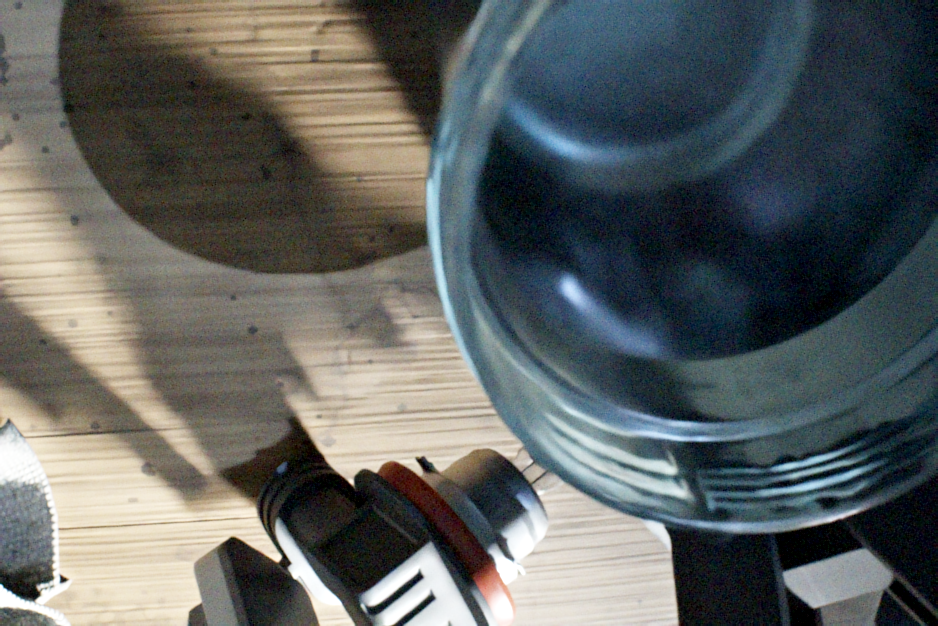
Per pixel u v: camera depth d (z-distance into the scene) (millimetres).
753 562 139
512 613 172
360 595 162
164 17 154
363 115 166
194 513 195
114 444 186
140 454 187
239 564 181
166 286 174
